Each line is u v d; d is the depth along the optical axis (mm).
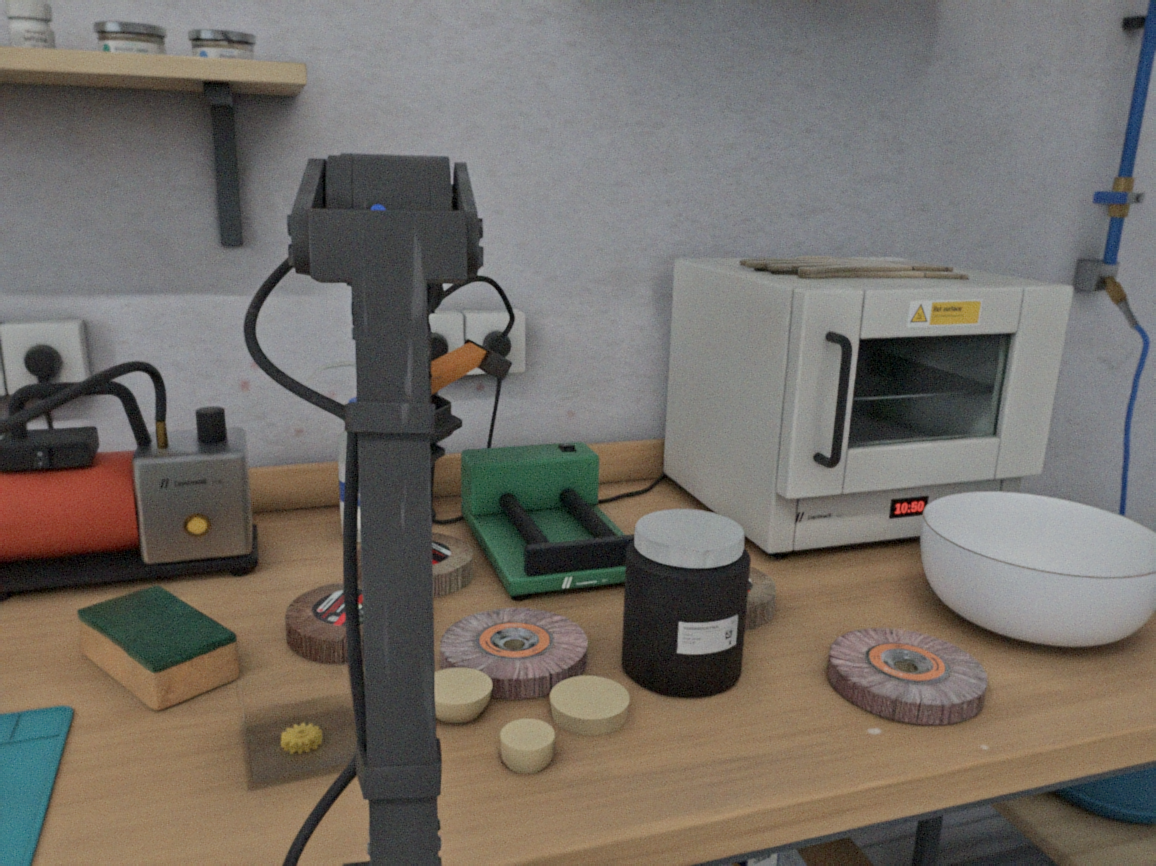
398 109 1209
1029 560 1109
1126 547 1038
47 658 889
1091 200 1598
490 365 1024
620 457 1413
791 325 1052
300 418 1276
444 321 1260
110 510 1001
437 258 421
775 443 1102
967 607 959
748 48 1335
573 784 730
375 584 433
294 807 696
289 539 1179
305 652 898
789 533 1136
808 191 1425
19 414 859
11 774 720
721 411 1227
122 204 1139
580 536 1135
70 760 742
